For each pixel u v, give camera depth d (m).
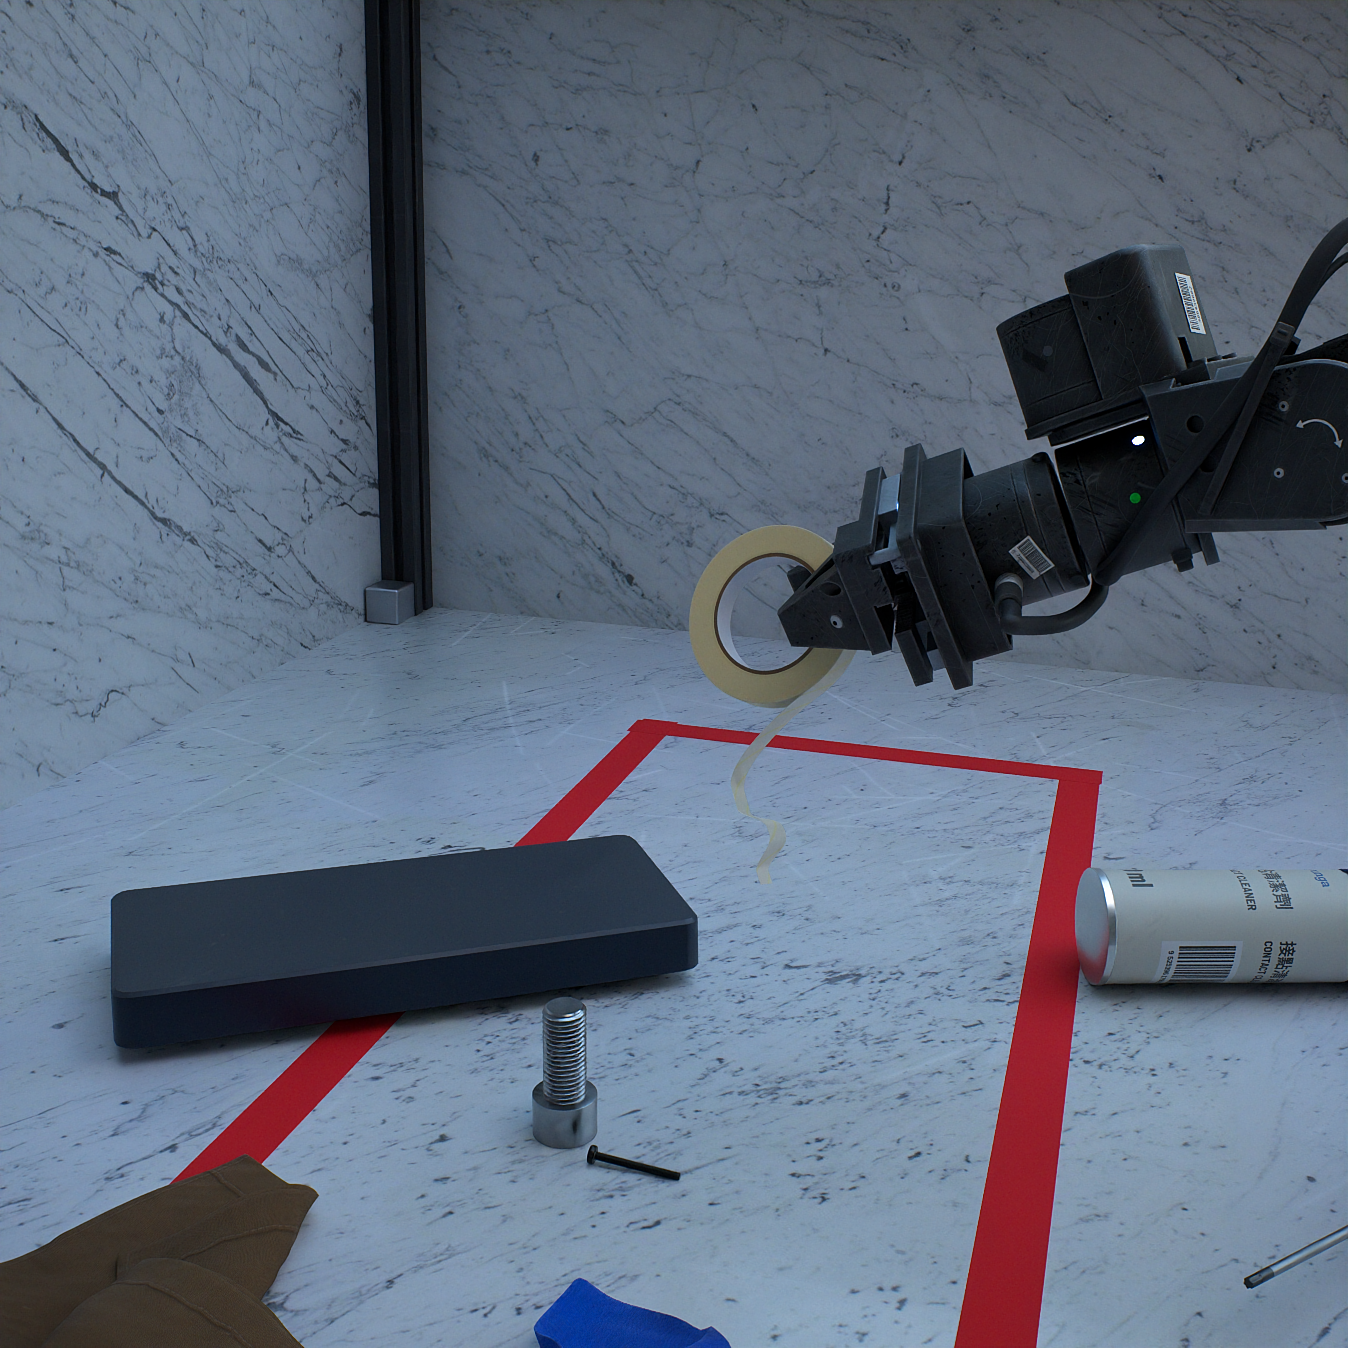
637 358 1.510
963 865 1.022
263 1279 0.596
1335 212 1.302
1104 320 0.585
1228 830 1.087
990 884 0.994
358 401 1.524
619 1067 0.775
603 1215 0.660
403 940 0.815
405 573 1.600
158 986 0.761
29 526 1.078
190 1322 0.560
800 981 0.865
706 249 1.463
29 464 1.072
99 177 1.111
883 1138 0.719
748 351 1.478
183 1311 0.565
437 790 1.135
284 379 1.387
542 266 1.512
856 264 1.427
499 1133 0.717
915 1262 0.633
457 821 1.079
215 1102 0.736
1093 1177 0.691
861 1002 0.843
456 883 0.885
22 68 1.021
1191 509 0.565
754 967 0.880
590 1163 0.693
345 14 1.421
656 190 1.461
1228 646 1.424
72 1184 0.670
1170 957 0.836
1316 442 0.533
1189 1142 0.718
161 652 1.247
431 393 1.581
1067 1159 0.704
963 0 1.340
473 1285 0.614
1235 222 1.326
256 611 1.381
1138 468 0.596
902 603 0.651
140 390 1.185
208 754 1.199
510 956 0.815
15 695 1.081
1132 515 0.597
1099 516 0.600
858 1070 0.776
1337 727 1.313
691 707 1.334
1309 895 0.843
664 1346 0.580
